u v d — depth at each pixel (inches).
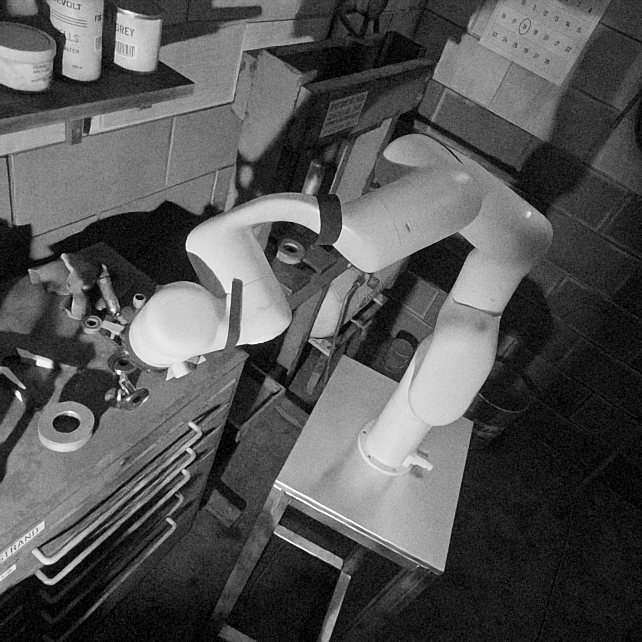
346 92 41.13
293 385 93.98
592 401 94.76
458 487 43.02
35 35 29.59
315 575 72.02
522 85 78.52
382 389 47.96
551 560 85.48
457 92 83.85
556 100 77.08
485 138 84.57
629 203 77.96
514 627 75.72
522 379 95.50
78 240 49.06
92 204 47.99
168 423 40.02
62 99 30.35
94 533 40.13
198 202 61.55
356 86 41.94
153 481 44.24
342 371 47.96
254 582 68.51
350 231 22.66
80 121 40.45
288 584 70.09
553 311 91.16
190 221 62.45
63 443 34.08
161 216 57.34
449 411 32.91
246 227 22.41
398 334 110.82
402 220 23.08
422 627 71.66
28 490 32.37
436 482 42.68
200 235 21.74
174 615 63.48
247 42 52.41
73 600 41.49
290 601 68.69
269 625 65.96
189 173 56.87
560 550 87.37
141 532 49.64
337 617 69.14
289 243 60.12
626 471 97.26
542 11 73.06
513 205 26.51
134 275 47.77
